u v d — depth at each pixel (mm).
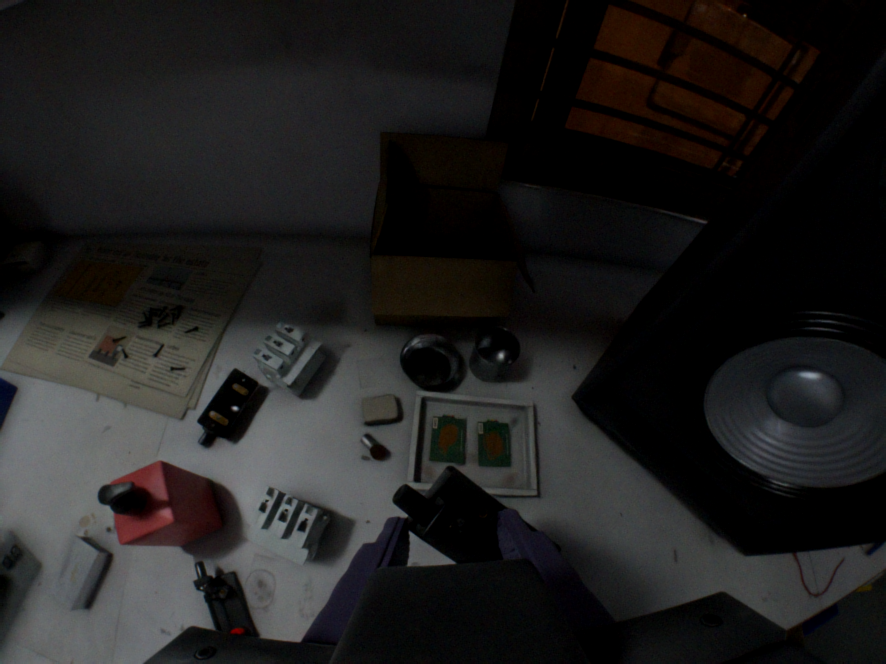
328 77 442
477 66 435
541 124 579
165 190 583
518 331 636
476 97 477
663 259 771
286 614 345
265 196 623
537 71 474
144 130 469
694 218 656
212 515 374
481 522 170
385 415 494
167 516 287
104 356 486
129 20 316
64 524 335
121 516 273
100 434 420
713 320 298
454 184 573
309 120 500
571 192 622
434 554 413
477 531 187
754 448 334
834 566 409
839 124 133
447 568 54
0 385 383
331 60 421
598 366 491
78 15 285
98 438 416
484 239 675
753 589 396
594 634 54
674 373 364
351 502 438
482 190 629
